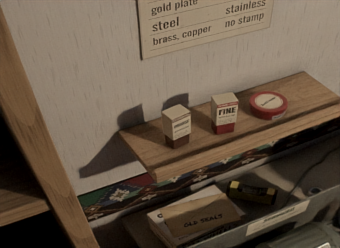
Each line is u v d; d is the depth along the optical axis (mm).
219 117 756
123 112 787
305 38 840
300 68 905
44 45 617
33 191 369
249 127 807
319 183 1088
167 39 698
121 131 812
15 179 379
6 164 391
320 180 1095
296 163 1136
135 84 748
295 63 886
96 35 641
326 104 842
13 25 572
